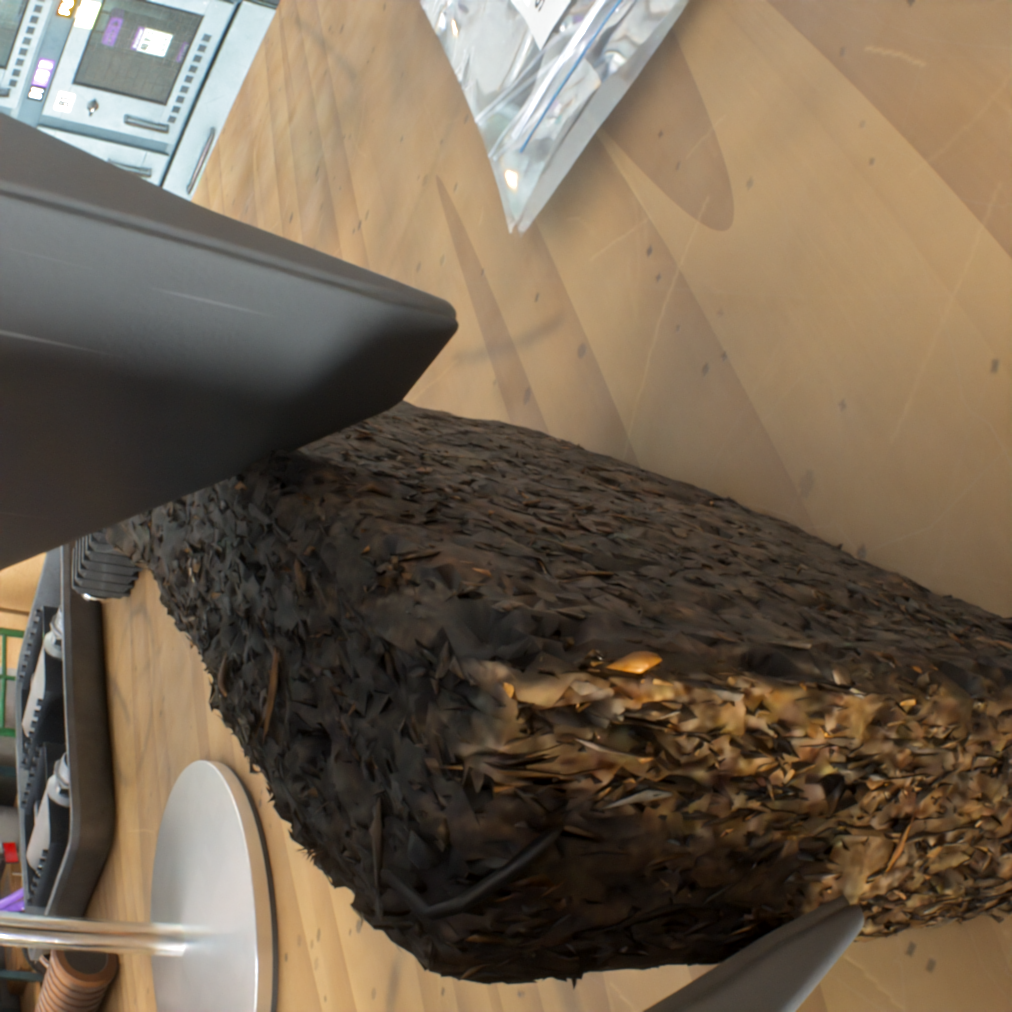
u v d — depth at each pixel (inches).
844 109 6.99
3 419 3.57
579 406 9.20
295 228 16.32
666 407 8.22
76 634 22.92
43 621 25.18
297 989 12.29
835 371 6.81
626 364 8.73
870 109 6.78
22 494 3.87
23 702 27.21
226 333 3.77
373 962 10.78
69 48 95.55
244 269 3.60
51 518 4.03
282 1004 12.62
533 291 10.11
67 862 20.10
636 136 9.06
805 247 7.18
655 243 8.63
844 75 7.01
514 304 10.37
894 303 6.45
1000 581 5.53
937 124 6.26
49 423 3.69
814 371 6.97
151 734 19.06
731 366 7.67
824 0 7.25
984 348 5.82
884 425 6.40
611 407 8.82
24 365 3.45
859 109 6.86
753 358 7.48
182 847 15.32
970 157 6.02
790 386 7.14
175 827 15.88
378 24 14.95
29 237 3.10
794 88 7.44
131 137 105.71
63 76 97.59
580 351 9.31
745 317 7.61
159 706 18.80
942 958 5.35
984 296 5.85
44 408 3.63
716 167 8.10
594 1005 7.76
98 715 21.91
